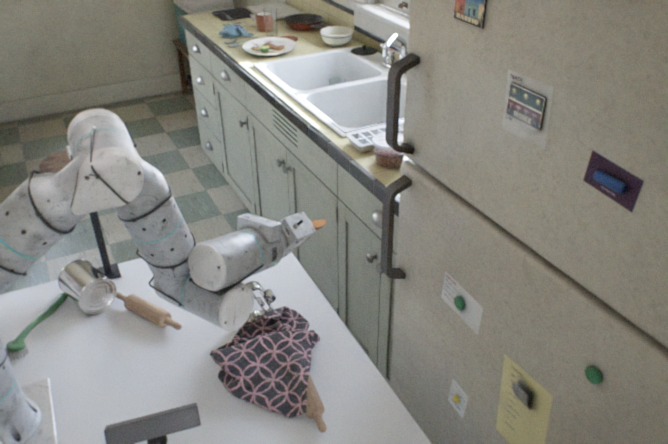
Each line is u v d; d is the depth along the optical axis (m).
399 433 1.294
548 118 0.935
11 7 4.198
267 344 1.444
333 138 2.108
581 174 0.905
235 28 3.090
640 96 0.784
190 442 1.282
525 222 1.043
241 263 1.223
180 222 1.201
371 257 1.995
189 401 1.373
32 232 0.991
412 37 1.201
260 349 1.431
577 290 0.984
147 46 4.729
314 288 1.697
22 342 1.487
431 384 1.506
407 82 1.258
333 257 2.359
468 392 1.358
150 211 1.125
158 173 1.146
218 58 3.052
